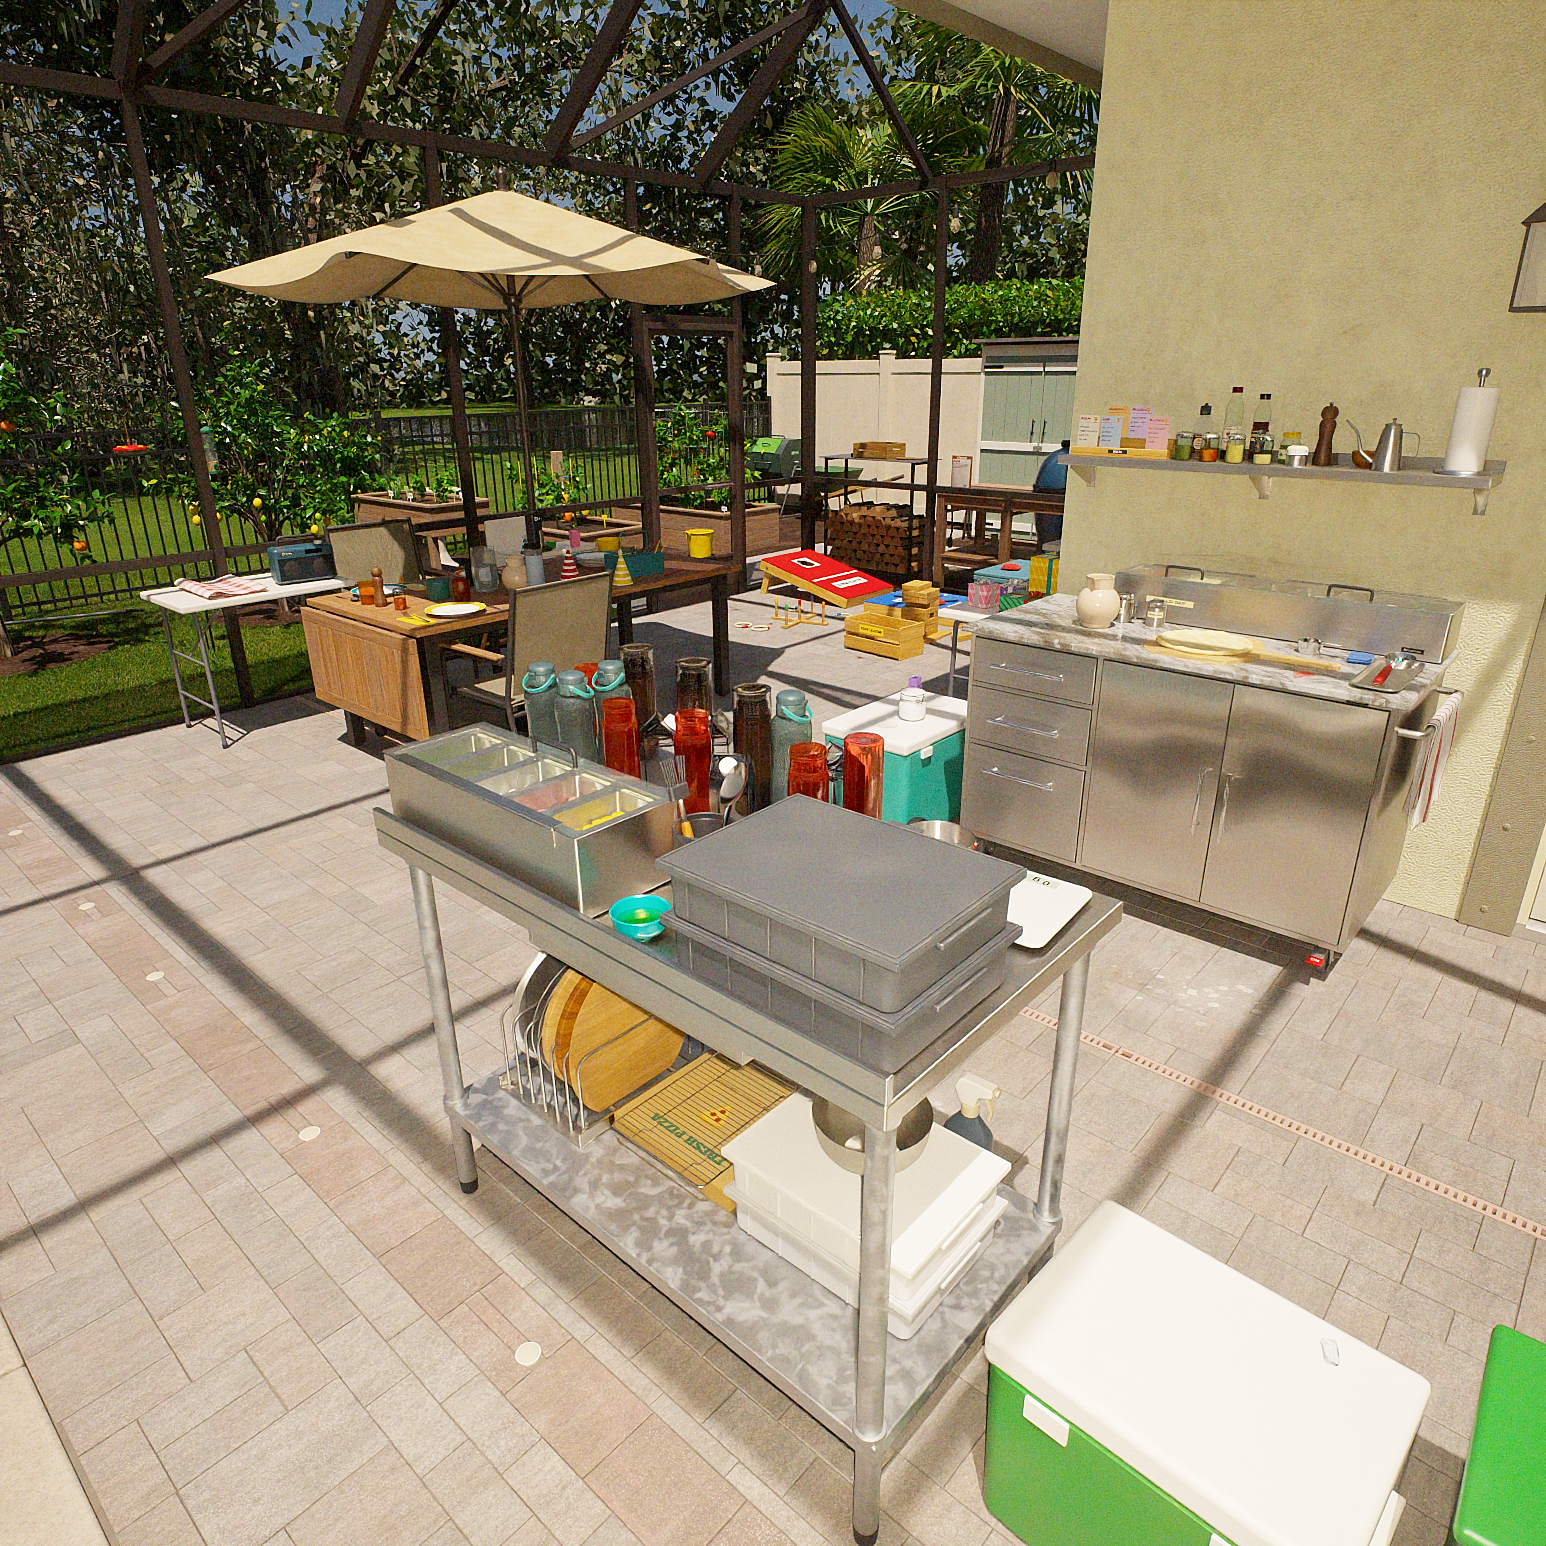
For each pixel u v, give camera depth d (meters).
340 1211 2.228
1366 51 2.868
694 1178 1.946
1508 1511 1.160
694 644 6.840
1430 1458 1.692
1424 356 2.983
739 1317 1.683
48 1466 1.700
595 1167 2.007
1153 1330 1.482
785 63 6.401
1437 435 3.016
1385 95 2.868
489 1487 1.669
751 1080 2.180
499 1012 2.924
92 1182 2.312
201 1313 1.984
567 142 6.130
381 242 3.587
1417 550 3.134
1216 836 3.068
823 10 6.143
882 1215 1.320
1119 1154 2.370
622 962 1.492
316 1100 2.573
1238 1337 1.469
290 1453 1.723
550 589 4.113
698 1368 1.869
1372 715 2.685
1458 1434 1.733
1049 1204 1.845
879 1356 1.417
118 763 4.842
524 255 3.860
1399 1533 1.582
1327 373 3.162
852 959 1.218
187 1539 1.592
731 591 8.315
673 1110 2.094
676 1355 1.894
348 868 3.786
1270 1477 1.280
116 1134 2.460
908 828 1.495
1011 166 6.760
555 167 6.274
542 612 4.131
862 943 1.192
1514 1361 1.338
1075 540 3.876
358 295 5.187
